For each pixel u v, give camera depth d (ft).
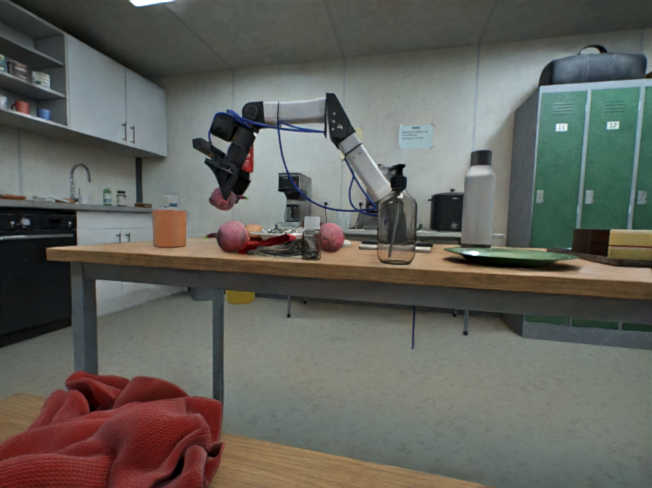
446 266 1.866
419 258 2.257
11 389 4.880
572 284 1.576
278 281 2.070
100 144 9.742
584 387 5.354
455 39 8.706
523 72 8.721
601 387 5.368
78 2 7.558
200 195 11.333
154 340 6.952
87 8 7.769
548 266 1.979
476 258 2.026
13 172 8.001
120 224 8.728
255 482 1.414
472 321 8.857
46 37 8.011
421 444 3.880
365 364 6.024
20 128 8.104
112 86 9.228
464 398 4.928
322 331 7.769
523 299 1.736
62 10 7.867
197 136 11.204
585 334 7.331
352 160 2.932
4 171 7.819
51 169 8.867
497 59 8.848
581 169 7.134
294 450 1.617
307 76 10.138
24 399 2.005
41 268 6.799
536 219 7.410
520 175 8.175
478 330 8.115
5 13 7.115
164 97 11.246
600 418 4.495
